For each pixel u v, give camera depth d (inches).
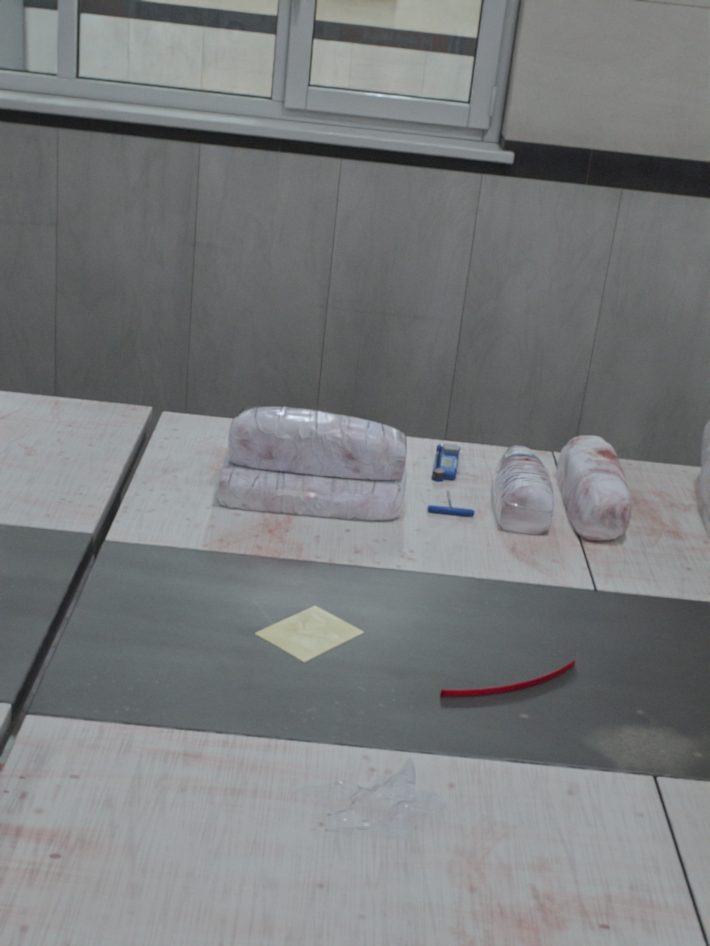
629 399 154.31
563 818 61.62
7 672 68.08
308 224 146.84
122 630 73.12
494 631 77.38
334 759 64.04
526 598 81.65
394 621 77.24
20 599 75.10
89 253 148.69
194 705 67.07
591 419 155.41
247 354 153.09
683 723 70.28
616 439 156.36
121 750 62.93
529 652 75.54
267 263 148.72
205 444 99.28
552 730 68.36
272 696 68.58
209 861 56.32
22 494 87.92
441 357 152.72
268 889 55.10
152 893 54.16
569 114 141.46
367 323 151.26
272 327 151.72
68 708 65.68
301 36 142.49
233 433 90.38
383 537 87.57
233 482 89.13
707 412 154.76
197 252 148.38
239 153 143.87
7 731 66.72
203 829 58.21
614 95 140.57
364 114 145.65
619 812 62.49
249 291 150.06
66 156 144.40
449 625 77.49
